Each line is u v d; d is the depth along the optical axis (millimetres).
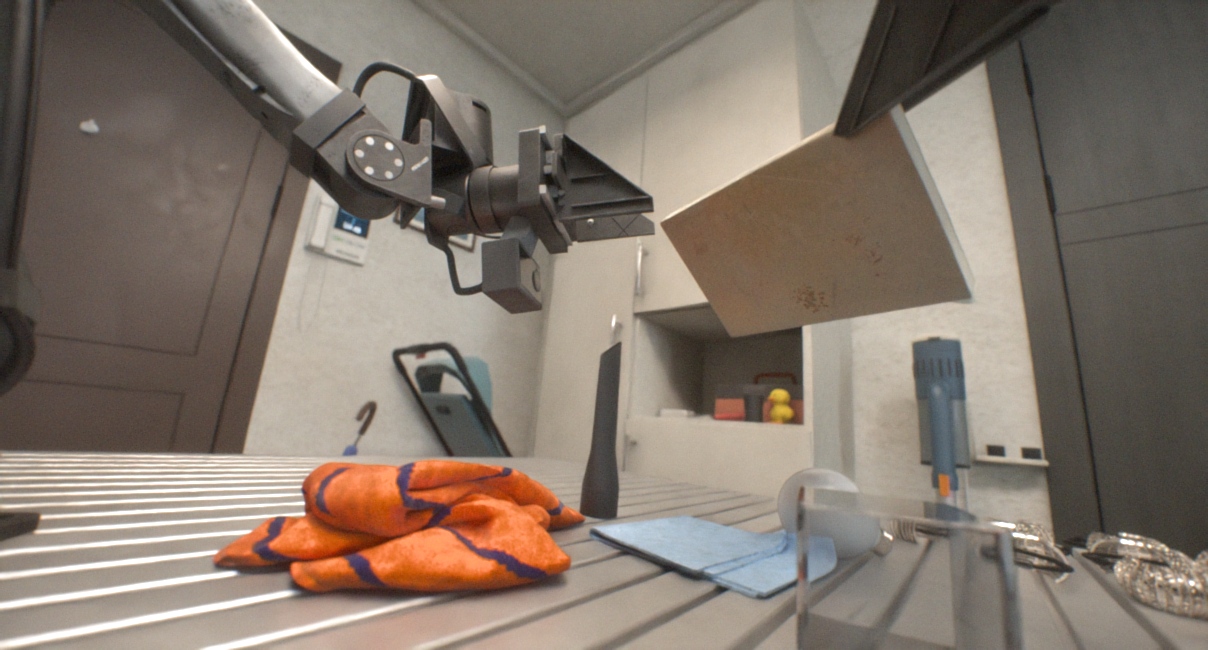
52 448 1024
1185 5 880
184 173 1255
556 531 391
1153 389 813
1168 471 779
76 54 1100
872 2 1385
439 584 226
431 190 366
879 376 1160
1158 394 807
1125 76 927
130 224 1160
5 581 191
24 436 992
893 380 1134
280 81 286
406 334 1741
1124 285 869
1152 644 230
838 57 1432
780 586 279
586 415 1302
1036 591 311
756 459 916
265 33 283
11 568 204
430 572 224
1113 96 935
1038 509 891
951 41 205
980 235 1063
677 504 588
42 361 1023
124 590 199
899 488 1074
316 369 1486
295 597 216
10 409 980
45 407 1021
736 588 274
